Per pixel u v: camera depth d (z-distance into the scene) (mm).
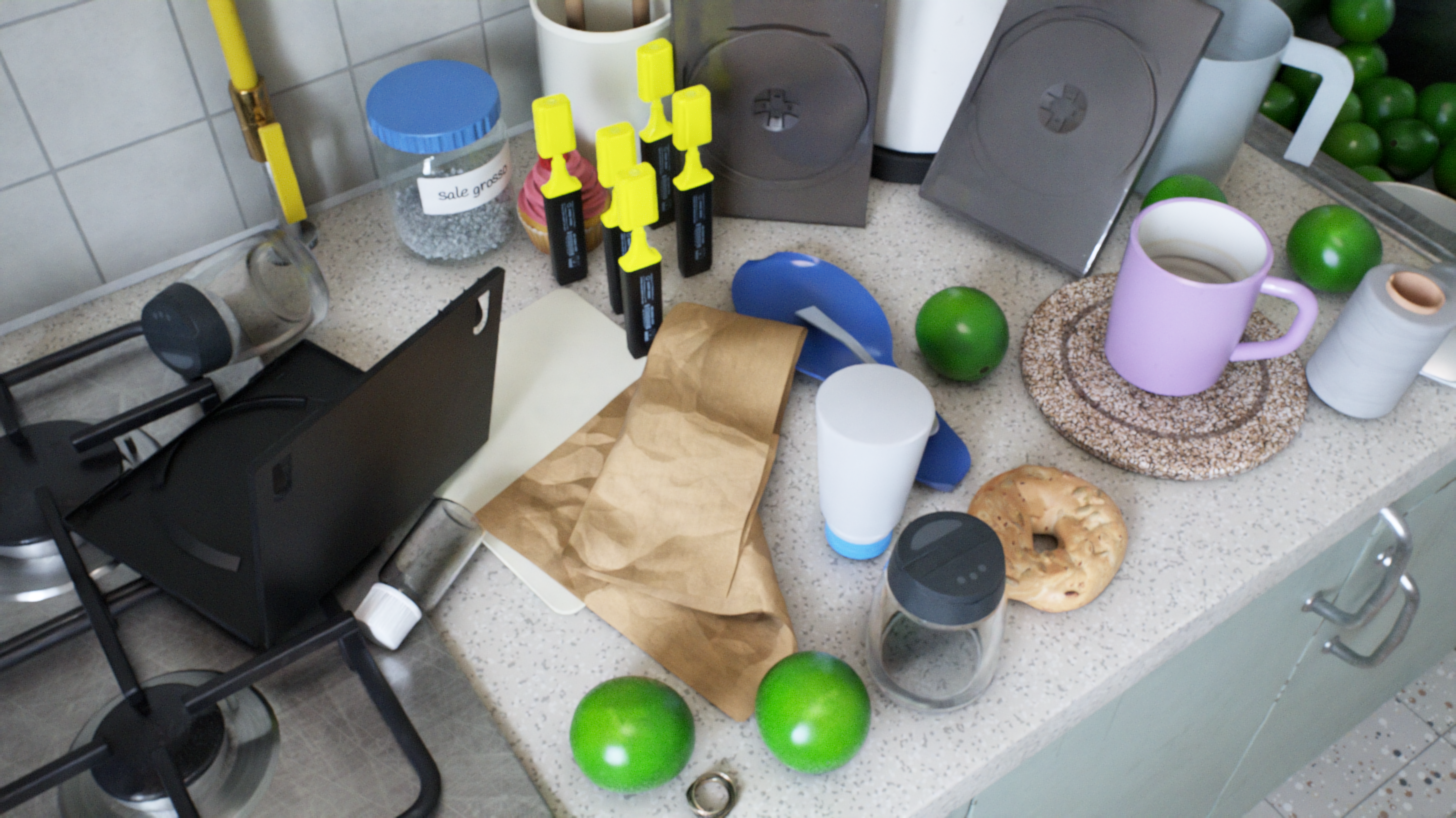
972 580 645
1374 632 1257
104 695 707
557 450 822
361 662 702
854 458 695
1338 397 838
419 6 926
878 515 732
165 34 835
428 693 708
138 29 824
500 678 721
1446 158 1229
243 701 701
